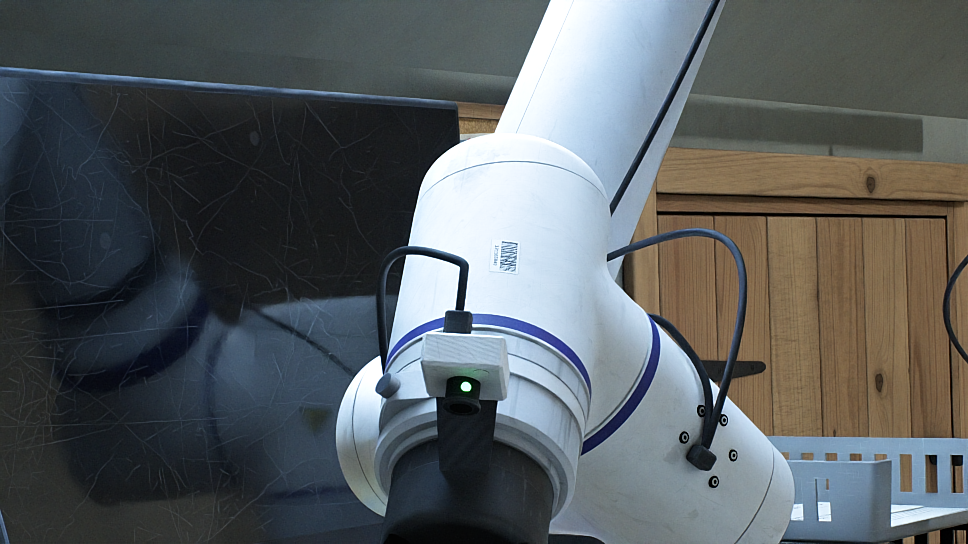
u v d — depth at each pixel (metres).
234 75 1.923
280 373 1.650
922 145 2.949
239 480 1.608
